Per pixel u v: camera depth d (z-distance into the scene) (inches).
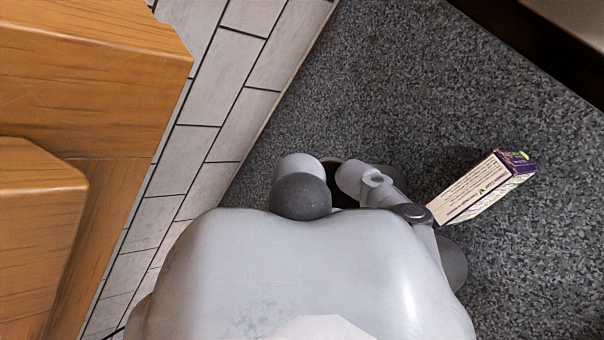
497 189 13.17
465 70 16.30
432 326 2.77
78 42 3.38
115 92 3.94
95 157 4.46
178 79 4.25
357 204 19.35
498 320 15.66
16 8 3.20
